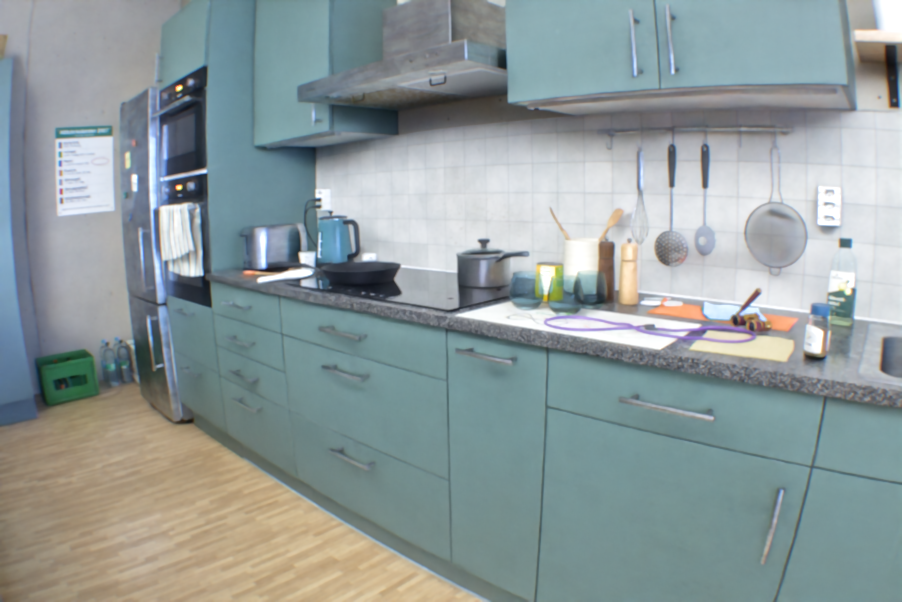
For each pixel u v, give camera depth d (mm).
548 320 1346
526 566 1394
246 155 2455
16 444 2518
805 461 895
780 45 1019
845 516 841
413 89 1822
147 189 2707
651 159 1623
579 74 1370
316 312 1849
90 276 3588
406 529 1709
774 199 1391
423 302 1582
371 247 2535
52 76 3142
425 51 1503
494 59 1495
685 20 1154
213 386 2548
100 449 2587
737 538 999
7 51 2844
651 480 1125
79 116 3355
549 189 1883
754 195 1428
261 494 2275
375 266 2129
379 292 1756
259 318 2124
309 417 1983
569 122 1790
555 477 1295
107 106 3500
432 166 2221
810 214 1327
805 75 997
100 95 3444
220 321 2378
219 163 2363
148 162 2665
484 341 1384
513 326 1308
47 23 3017
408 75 1592
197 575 1680
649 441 1119
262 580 1692
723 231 1508
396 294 1715
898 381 781
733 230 1487
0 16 2734
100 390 3489
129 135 2867
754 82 1079
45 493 2071
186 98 2250
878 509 795
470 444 1466
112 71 3474
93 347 3648
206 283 2424
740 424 981
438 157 2193
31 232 3218
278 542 1926
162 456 2575
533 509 1353
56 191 3318
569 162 1815
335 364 1814
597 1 1293
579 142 1778
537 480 1333
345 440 1851
